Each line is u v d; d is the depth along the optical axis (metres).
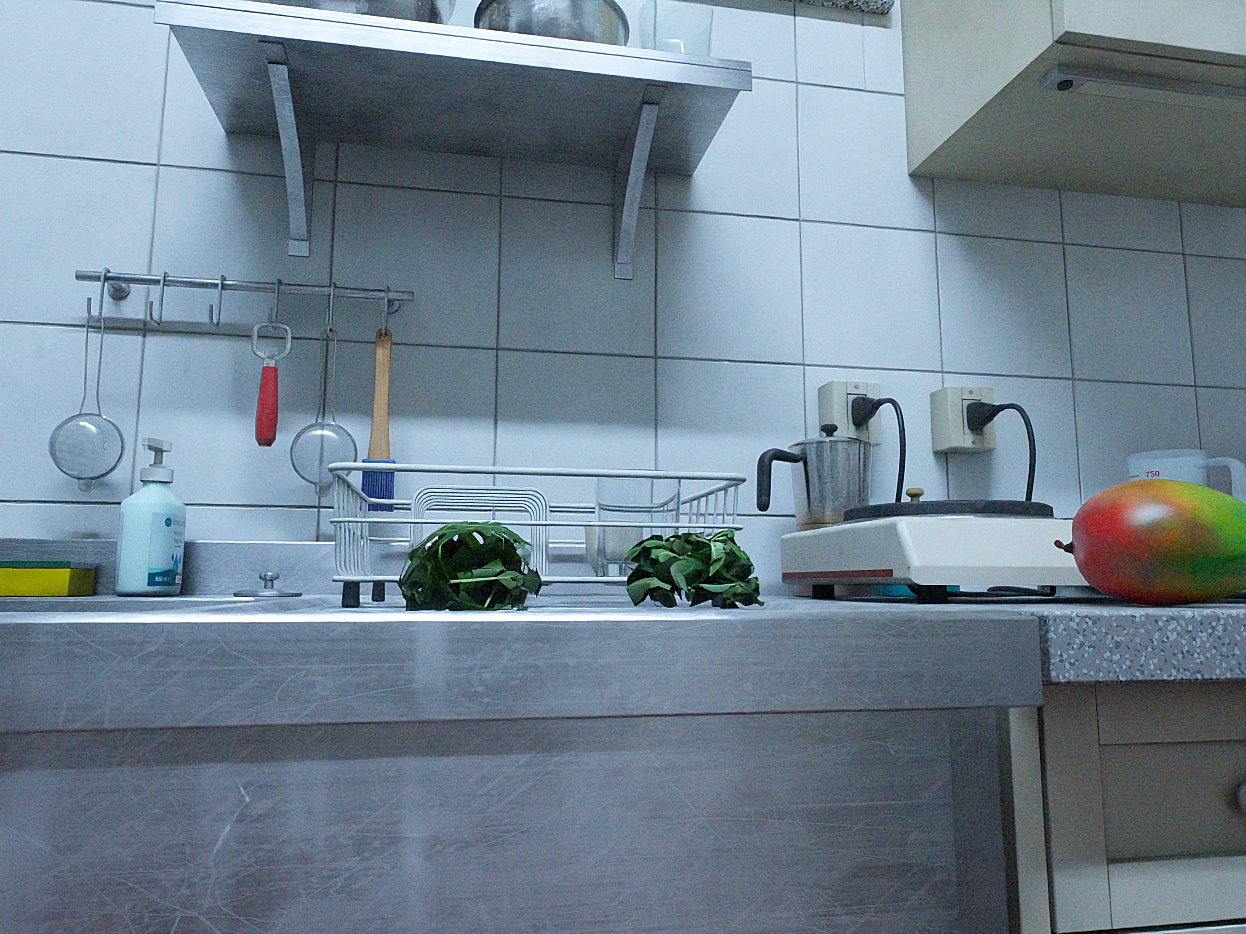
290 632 0.377
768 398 1.114
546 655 0.396
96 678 0.360
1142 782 0.518
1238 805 0.528
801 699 0.416
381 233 1.049
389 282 1.043
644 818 0.400
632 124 1.002
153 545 0.858
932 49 1.142
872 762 0.424
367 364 1.024
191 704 0.366
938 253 1.192
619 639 0.403
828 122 1.187
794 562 0.847
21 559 0.902
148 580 0.852
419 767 0.385
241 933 0.363
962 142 1.109
